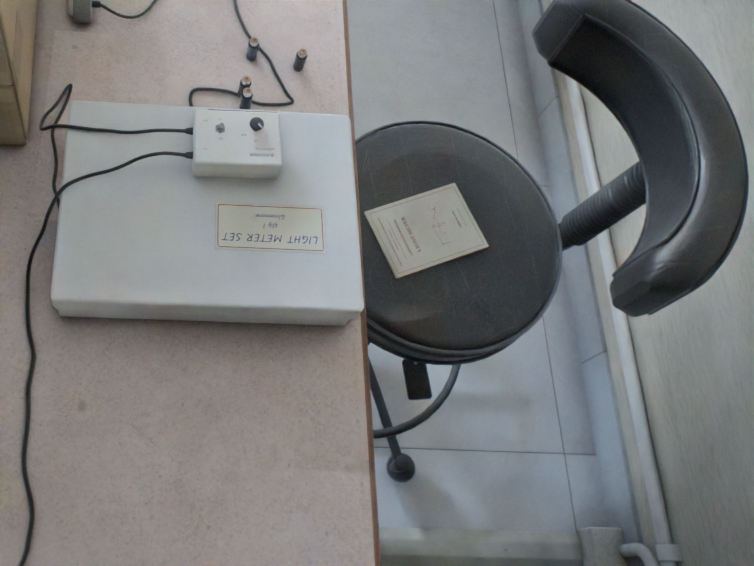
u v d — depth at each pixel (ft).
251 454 2.694
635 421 5.171
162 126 2.962
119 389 2.745
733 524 4.400
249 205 2.857
